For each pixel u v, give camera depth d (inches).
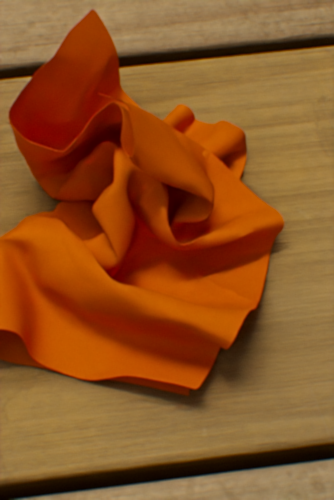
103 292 16.79
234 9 21.18
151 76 20.44
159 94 20.26
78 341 17.95
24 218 19.05
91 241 17.62
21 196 19.25
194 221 17.79
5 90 20.26
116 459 17.13
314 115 20.08
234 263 18.65
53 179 19.07
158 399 17.58
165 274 18.43
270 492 16.89
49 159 17.64
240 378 17.75
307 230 19.00
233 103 20.18
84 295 17.10
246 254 18.73
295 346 18.02
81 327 18.03
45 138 18.88
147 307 16.59
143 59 20.91
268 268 18.66
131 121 16.52
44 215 18.90
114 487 16.95
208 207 17.63
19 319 17.23
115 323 17.78
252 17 21.10
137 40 20.82
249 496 16.85
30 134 18.53
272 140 19.82
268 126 19.96
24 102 17.86
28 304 17.75
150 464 17.17
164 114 20.06
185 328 16.75
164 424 17.39
